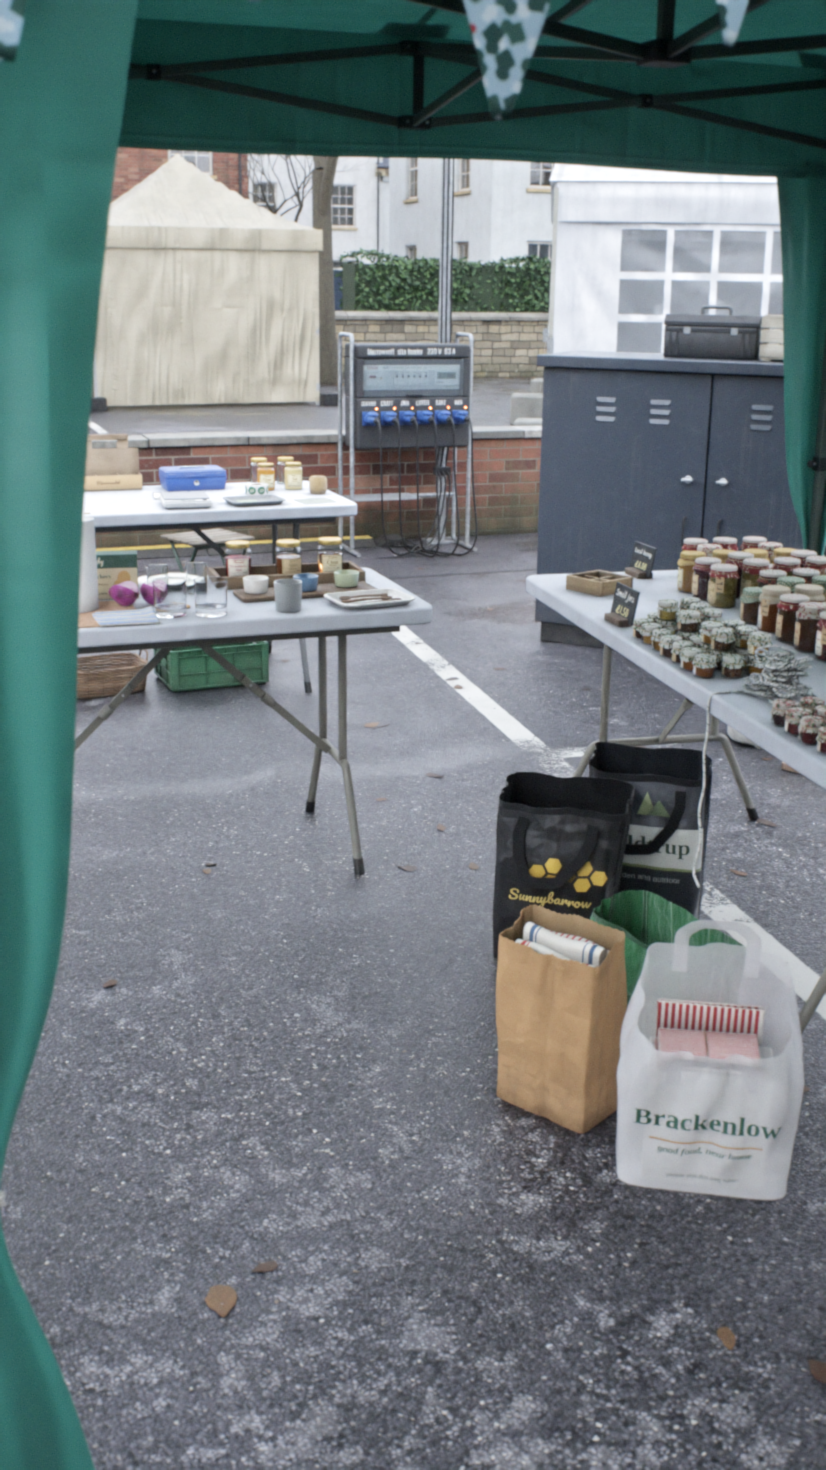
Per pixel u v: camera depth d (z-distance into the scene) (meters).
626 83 4.348
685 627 3.319
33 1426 1.433
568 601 3.856
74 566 1.189
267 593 3.840
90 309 1.141
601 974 2.669
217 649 5.695
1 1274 1.386
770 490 5.911
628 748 3.613
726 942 2.996
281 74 4.009
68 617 1.200
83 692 5.555
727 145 4.510
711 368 5.855
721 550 4.021
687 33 2.684
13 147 1.085
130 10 1.092
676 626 3.447
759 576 3.741
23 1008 1.315
